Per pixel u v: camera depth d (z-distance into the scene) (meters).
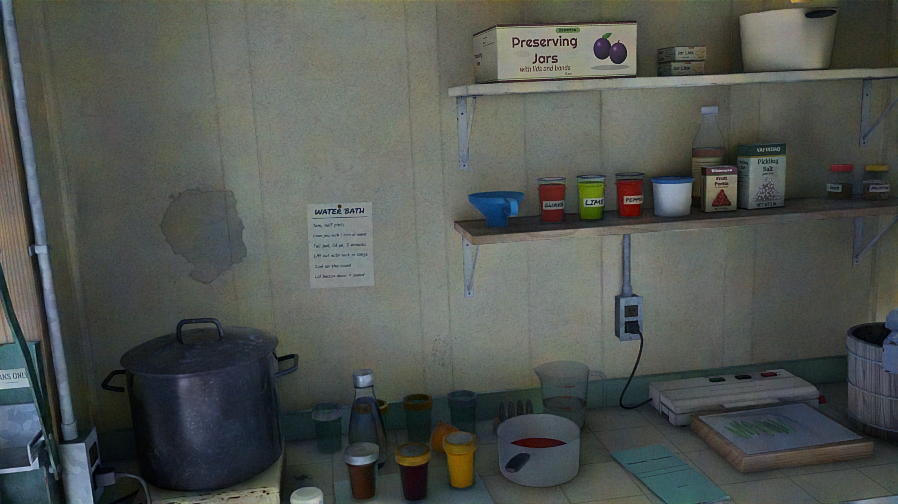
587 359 1.958
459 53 1.765
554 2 1.779
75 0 1.618
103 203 1.701
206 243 1.753
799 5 1.875
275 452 1.518
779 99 1.911
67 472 1.198
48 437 1.136
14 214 1.124
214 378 1.390
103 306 1.742
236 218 1.753
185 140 1.704
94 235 1.710
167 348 1.456
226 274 1.773
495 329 1.903
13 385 1.164
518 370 1.933
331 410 1.842
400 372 1.884
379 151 1.777
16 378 1.163
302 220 1.778
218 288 1.776
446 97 1.779
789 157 1.945
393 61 1.745
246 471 1.453
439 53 1.758
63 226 1.686
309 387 1.854
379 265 1.826
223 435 1.416
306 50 1.710
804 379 2.036
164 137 1.696
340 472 1.669
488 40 1.601
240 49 1.688
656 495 1.508
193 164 1.716
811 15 1.613
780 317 2.025
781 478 1.557
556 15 1.785
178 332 1.502
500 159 1.826
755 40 1.701
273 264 1.786
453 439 1.560
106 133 1.675
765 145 1.767
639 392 1.965
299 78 1.719
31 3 1.595
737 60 1.875
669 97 1.865
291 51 1.706
